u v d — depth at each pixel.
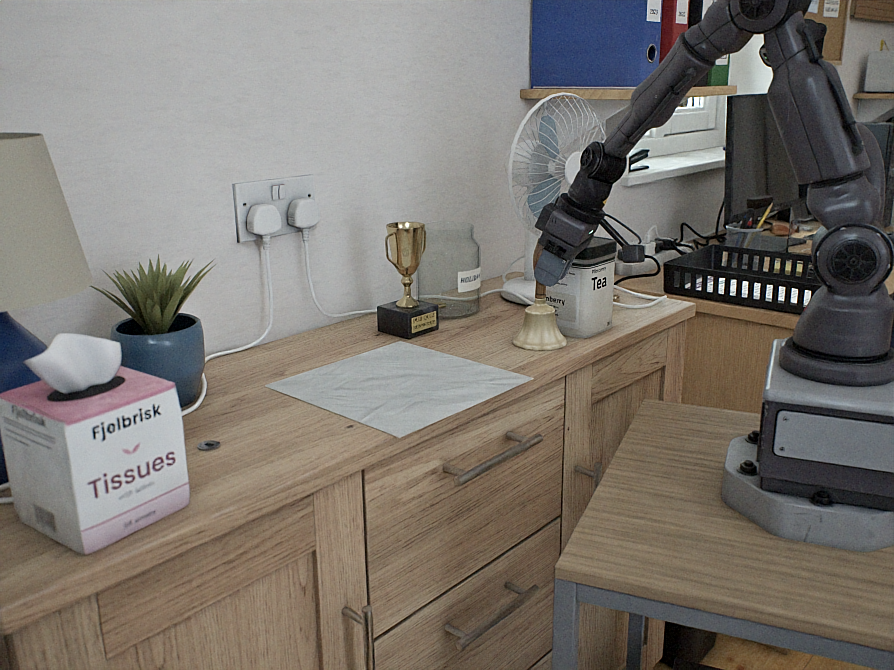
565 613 0.942
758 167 2.102
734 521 1.017
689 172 2.242
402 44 1.427
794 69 0.931
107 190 1.092
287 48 1.257
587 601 0.928
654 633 1.655
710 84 1.744
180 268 1.105
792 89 0.931
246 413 1.032
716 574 0.911
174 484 0.793
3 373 0.833
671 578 0.905
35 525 0.769
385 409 1.036
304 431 0.978
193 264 1.206
